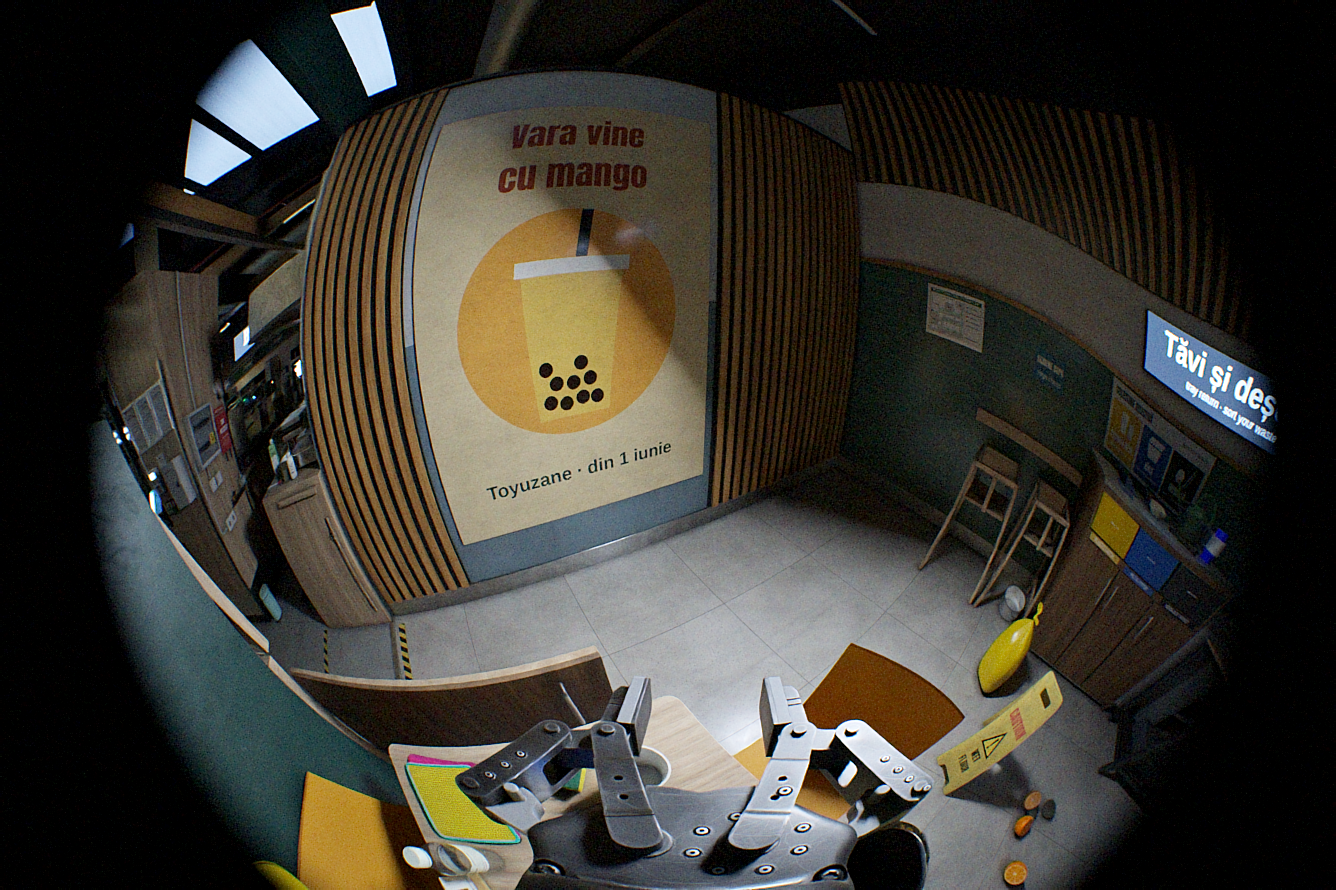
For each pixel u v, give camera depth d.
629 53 1.491
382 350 0.930
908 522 2.148
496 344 1.225
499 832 0.162
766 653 1.384
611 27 0.975
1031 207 0.598
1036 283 0.920
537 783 0.061
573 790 0.334
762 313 1.864
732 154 1.367
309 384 0.704
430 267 0.938
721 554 1.984
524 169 0.957
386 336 0.932
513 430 1.392
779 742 0.082
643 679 0.131
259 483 0.820
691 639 1.471
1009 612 1.114
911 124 1.083
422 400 1.127
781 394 2.150
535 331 1.294
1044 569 1.122
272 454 0.645
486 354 1.216
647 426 1.744
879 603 1.563
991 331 1.419
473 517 1.410
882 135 1.389
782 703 0.107
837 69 1.145
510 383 1.316
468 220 0.942
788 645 1.412
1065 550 0.818
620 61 1.662
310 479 0.784
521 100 0.732
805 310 2.008
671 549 2.019
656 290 1.500
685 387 1.777
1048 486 1.085
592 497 1.723
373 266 0.763
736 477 2.201
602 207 1.212
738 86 2.132
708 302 1.660
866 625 1.450
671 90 1.026
